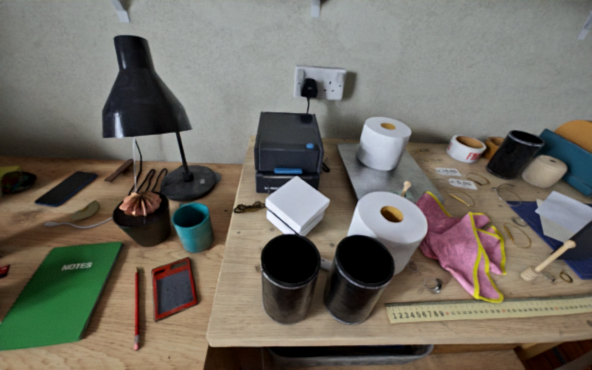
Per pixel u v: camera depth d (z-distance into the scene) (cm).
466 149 73.4
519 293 42.4
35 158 83.0
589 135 66.4
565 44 67.0
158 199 56.6
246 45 65.5
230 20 61.7
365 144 64.2
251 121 79.7
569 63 70.3
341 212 55.3
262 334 35.0
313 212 45.3
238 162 89.9
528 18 62.9
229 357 70.7
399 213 42.6
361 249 36.6
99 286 49.5
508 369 89.0
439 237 46.2
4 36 62.5
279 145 51.3
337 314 35.9
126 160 85.3
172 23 61.8
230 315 36.8
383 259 34.1
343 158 68.4
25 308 45.5
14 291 48.8
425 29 64.0
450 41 66.0
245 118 79.0
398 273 44.0
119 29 62.3
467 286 41.7
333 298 34.8
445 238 46.1
